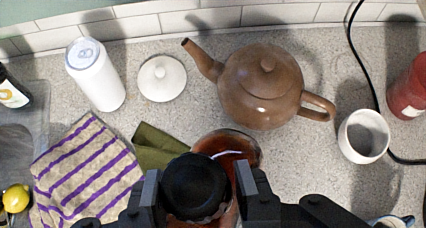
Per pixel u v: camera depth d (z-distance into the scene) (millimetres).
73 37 665
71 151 593
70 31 644
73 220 542
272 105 541
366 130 629
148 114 648
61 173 555
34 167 545
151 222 141
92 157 595
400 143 626
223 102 578
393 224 518
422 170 607
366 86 665
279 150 625
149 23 659
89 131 626
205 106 653
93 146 608
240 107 551
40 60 688
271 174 611
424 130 634
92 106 654
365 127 627
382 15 691
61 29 632
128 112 650
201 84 667
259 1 629
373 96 654
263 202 136
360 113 603
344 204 591
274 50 558
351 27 710
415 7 661
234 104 556
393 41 701
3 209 761
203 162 162
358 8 608
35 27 610
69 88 667
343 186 602
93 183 574
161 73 635
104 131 628
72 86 668
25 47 666
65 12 105
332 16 689
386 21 714
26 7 99
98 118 646
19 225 752
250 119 558
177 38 700
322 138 632
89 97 583
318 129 637
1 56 679
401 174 606
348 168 613
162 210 165
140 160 607
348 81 669
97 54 509
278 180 608
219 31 701
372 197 594
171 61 668
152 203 146
